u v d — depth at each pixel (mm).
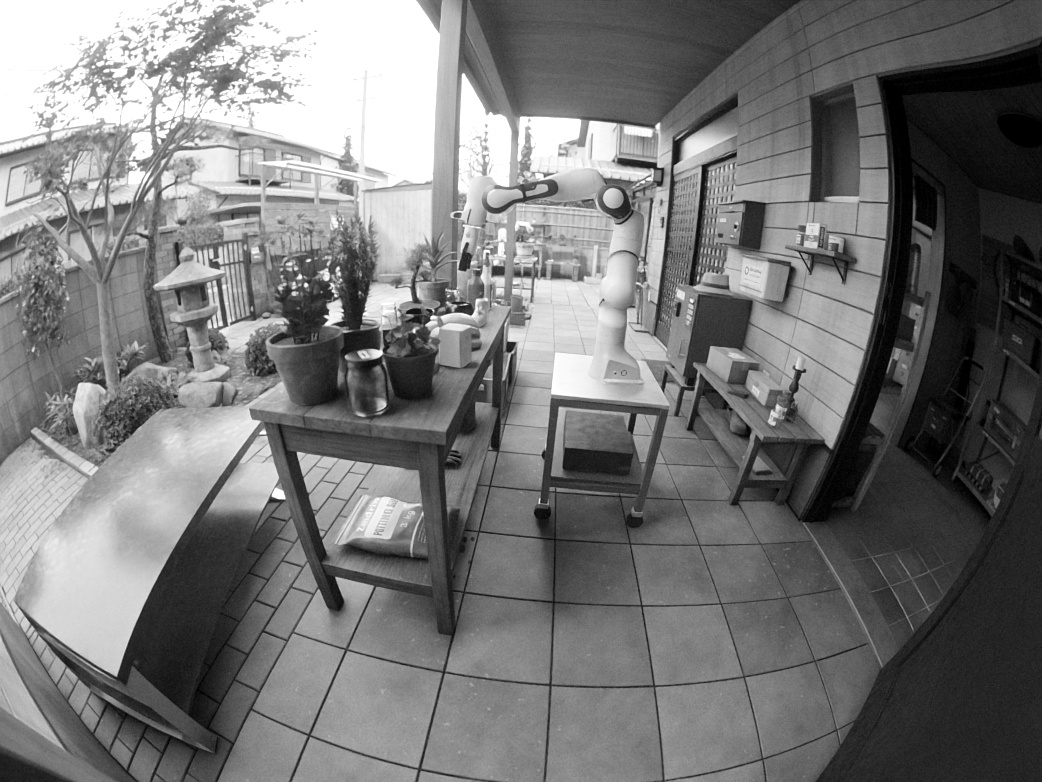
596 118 4151
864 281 1088
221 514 1155
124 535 645
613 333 1353
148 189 1692
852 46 657
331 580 1009
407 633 1007
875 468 1334
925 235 2885
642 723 743
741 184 2111
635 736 710
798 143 1388
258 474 1403
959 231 1249
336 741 656
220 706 638
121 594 491
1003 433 929
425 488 780
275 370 2725
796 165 1454
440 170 1597
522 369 3128
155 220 2451
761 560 1254
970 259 1289
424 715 770
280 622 965
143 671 518
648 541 1400
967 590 340
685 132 3113
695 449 2049
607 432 1561
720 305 2112
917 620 733
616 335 1355
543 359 3384
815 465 1392
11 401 1196
